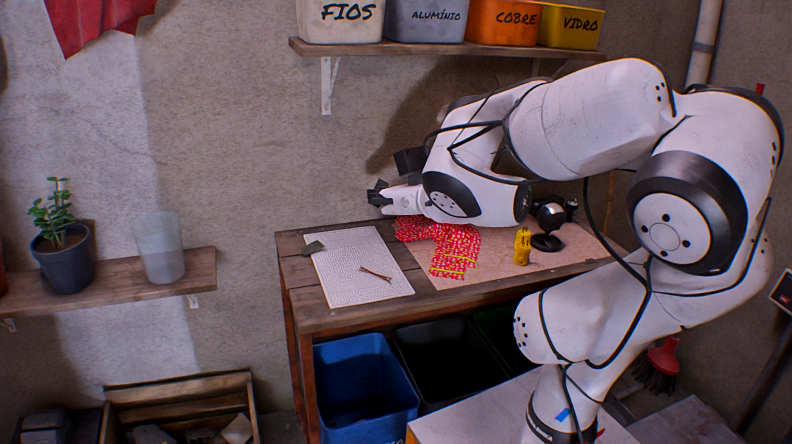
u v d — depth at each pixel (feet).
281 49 3.559
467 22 3.595
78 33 2.652
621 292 1.699
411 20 3.195
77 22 2.623
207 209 3.953
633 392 5.527
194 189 3.833
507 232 4.422
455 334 5.354
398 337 5.088
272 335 4.803
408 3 3.128
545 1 4.091
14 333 3.781
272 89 3.682
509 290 3.662
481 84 4.282
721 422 4.893
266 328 4.737
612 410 5.465
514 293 3.748
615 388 5.807
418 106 4.179
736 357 4.972
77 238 3.428
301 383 5.254
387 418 4.016
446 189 2.239
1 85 2.892
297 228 4.336
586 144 1.419
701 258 1.109
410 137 4.295
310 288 3.524
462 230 4.192
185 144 3.638
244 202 4.043
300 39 3.367
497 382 4.655
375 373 5.219
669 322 1.544
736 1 4.351
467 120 2.300
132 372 4.431
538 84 1.724
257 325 4.683
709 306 1.371
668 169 1.100
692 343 5.644
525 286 3.706
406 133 4.263
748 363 4.802
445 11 3.227
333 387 5.095
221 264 4.237
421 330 5.151
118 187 3.591
